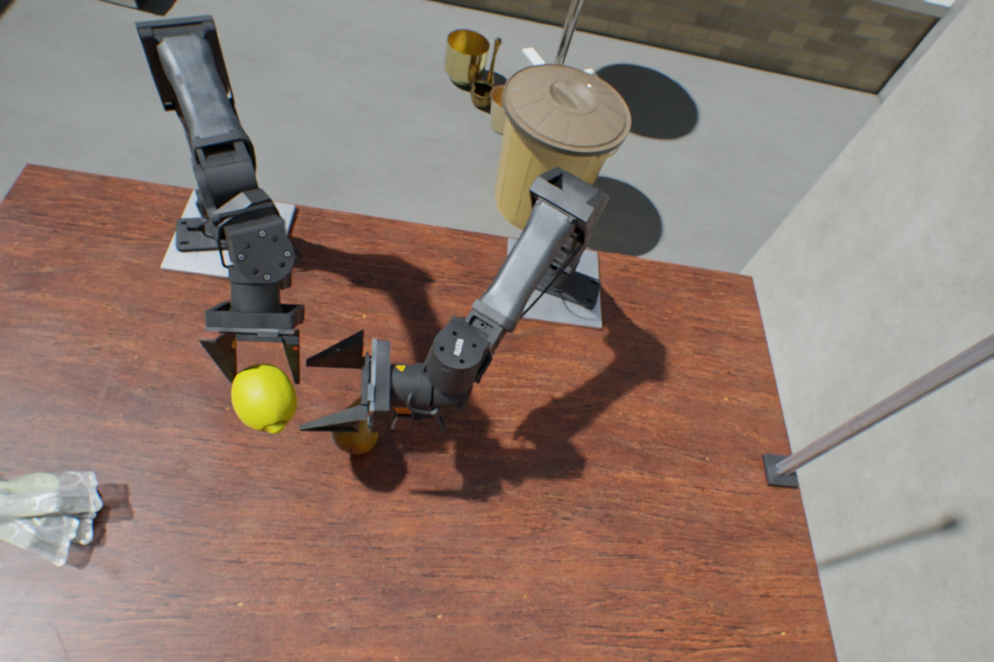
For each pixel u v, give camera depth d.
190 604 0.835
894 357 1.680
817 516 1.912
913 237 1.661
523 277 0.810
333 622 0.859
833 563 1.816
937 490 1.494
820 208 2.077
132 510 0.882
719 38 3.375
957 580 1.412
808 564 1.048
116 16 2.660
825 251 2.026
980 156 1.482
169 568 0.853
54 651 0.778
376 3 3.091
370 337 1.109
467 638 0.883
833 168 2.031
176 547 0.868
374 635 0.861
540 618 0.917
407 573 0.913
